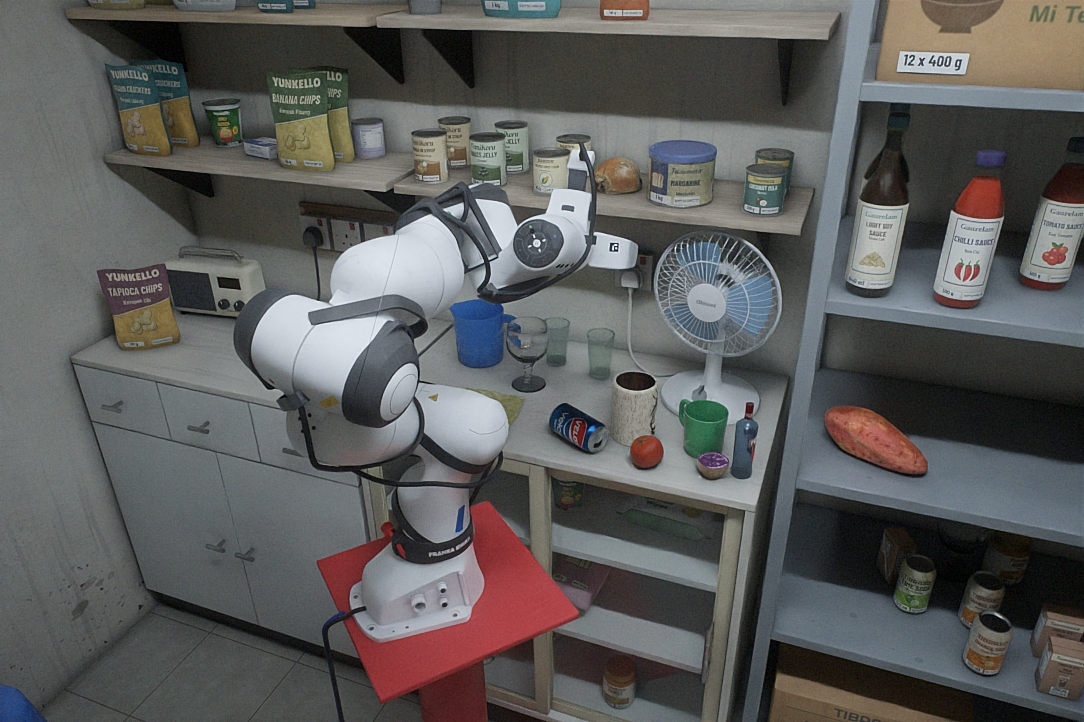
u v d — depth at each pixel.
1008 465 1.490
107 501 2.222
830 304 1.304
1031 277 1.313
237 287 2.121
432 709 1.458
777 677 1.765
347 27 1.665
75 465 2.107
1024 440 1.559
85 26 1.931
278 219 2.227
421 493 1.226
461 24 1.527
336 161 1.909
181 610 2.434
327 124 1.823
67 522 2.112
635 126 1.746
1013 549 1.702
